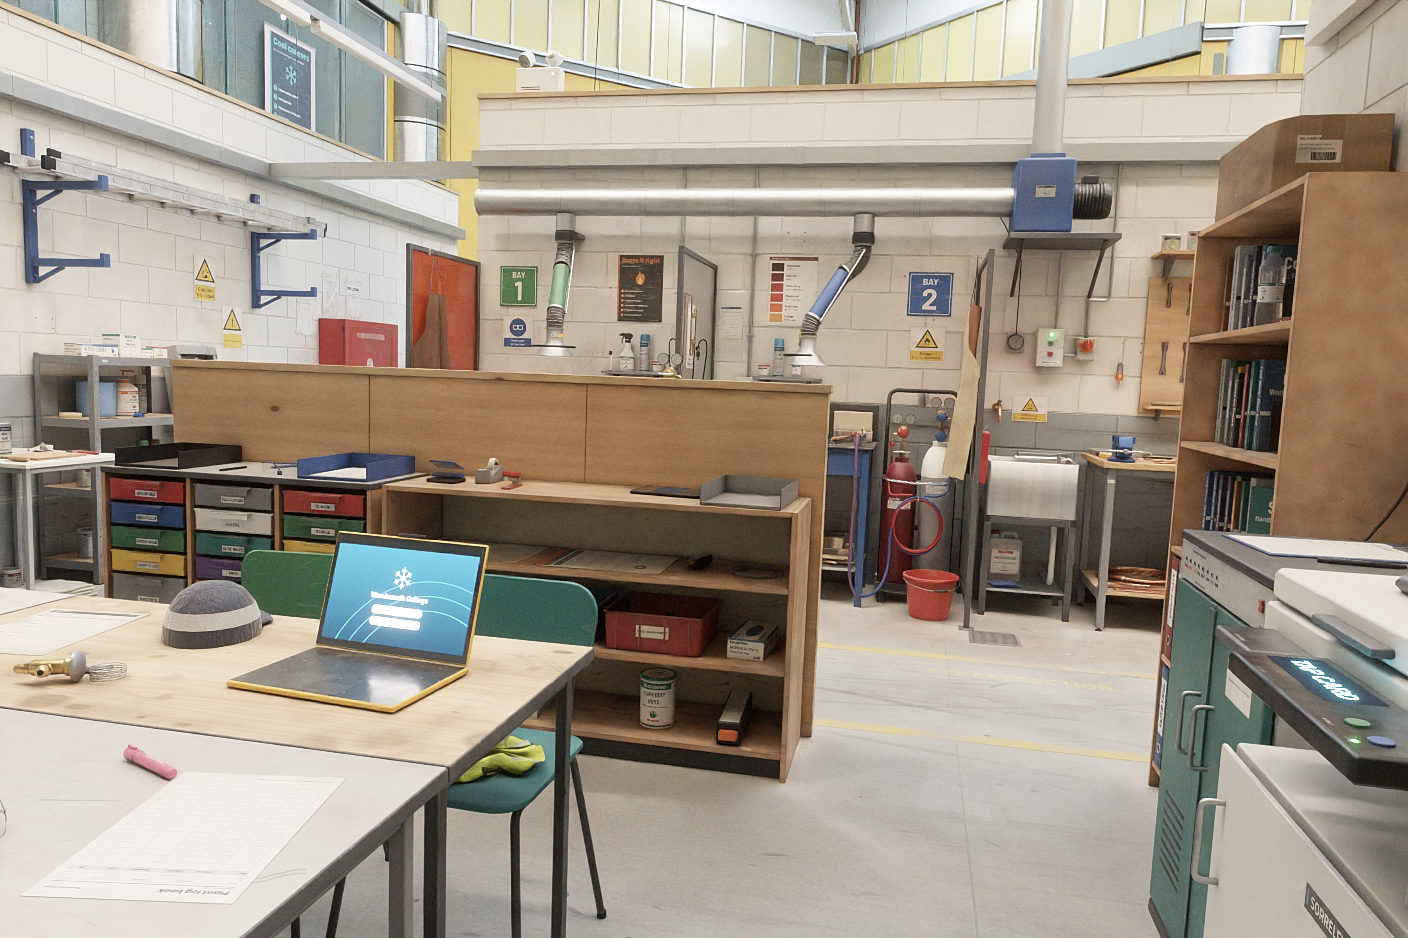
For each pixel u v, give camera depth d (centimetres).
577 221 619.0
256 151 684.3
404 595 173.7
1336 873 104.2
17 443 515.0
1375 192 207.9
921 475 550.9
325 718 145.0
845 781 305.0
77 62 537.2
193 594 180.0
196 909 93.7
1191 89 536.6
